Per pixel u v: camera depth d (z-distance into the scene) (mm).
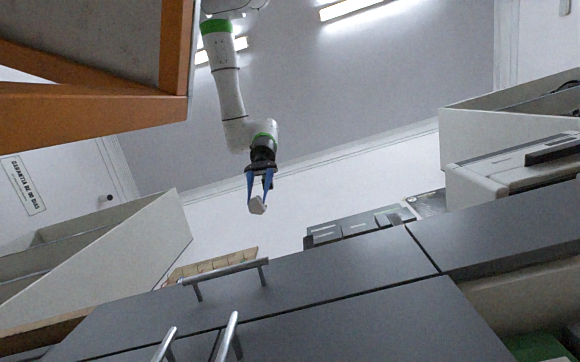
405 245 396
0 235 1588
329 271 393
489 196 499
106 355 369
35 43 332
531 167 511
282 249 1242
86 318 472
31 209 1779
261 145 822
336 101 2456
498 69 2341
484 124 1090
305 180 2172
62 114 171
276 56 2349
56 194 1967
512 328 331
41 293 781
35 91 157
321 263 417
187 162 2633
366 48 2325
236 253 1306
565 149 487
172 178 2682
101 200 2315
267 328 326
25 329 537
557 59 1852
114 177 2544
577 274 307
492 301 319
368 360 252
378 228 1148
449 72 2377
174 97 313
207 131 2543
